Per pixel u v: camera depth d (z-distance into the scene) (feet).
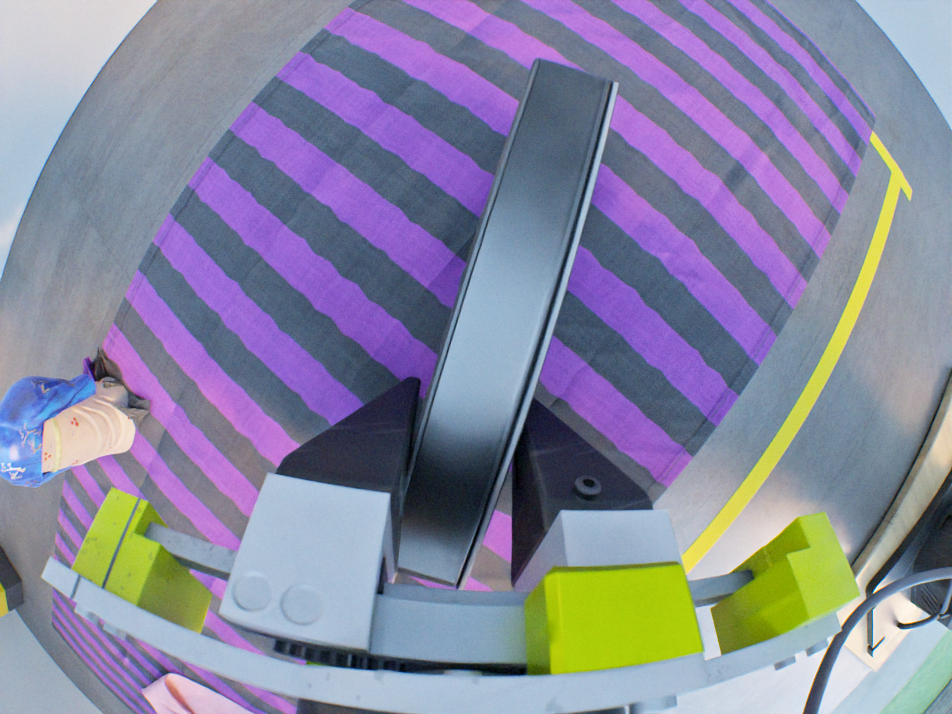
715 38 0.505
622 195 0.525
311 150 0.528
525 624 0.172
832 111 0.504
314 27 0.522
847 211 0.517
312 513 0.194
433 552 0.340
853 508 0.542
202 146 0.535
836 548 0.182
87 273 0.550
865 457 0.537
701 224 0.520
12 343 0.565
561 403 0.536
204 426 0.550
